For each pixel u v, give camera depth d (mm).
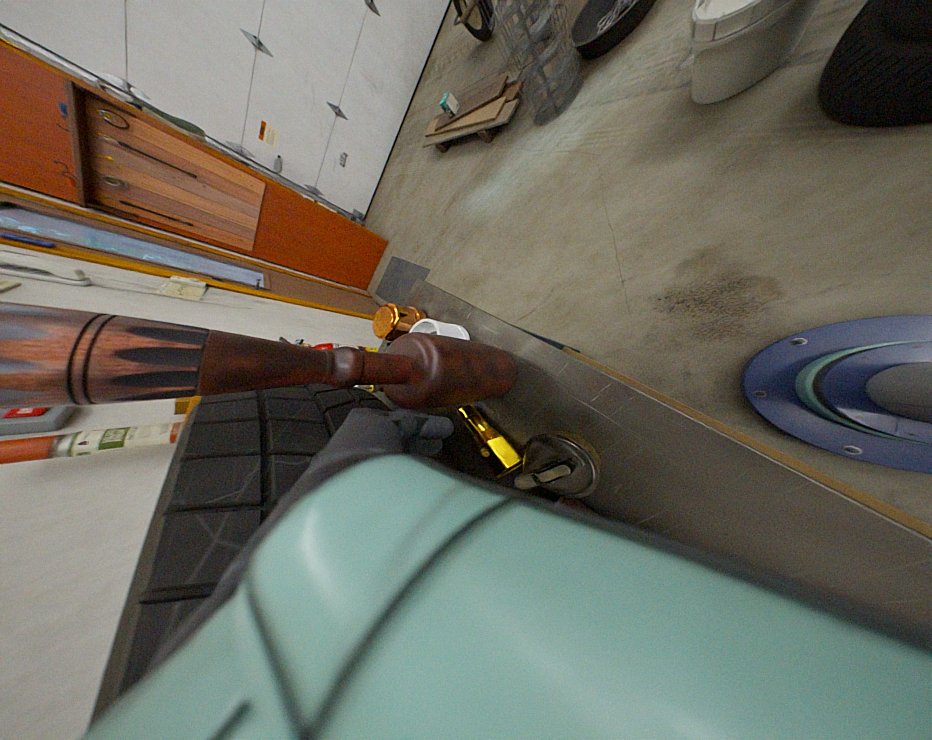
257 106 2051
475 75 1799
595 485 138
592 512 149
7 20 1383
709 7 653
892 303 537
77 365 58
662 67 924
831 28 649
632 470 145
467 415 216
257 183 1694
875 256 559
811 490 101
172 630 60
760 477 111
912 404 394
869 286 559
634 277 895
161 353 69
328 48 2041
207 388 79
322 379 110
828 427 546
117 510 340
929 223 520
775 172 685
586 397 168
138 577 70
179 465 91
